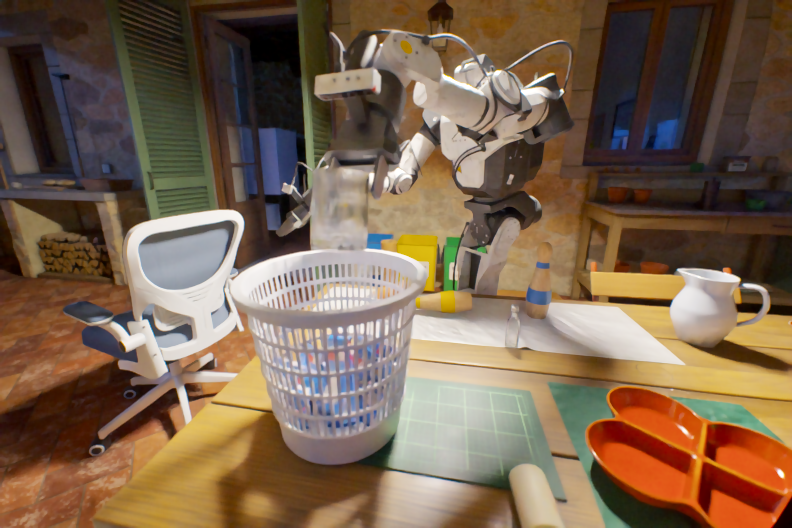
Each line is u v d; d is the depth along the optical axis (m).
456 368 0.732
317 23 2.491
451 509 0.437
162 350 1.294
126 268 1.147
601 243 2.838
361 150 0.478
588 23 2.469
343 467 0.496
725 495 0.442
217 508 0.440
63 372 1.950
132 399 1.724
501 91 0.648
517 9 2.531
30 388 1.816
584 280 2.710
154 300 1.248
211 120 3.276
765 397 0.645
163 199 2.887
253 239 3.997
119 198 3.132
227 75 3.528
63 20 3.260
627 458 0.496
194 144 3.097
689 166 2.578
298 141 8.681
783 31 2.271
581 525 0.419
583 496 0.455
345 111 2.969
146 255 1.200
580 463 0.503
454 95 0.615
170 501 0.450
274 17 3.209
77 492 1.251
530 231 2.926
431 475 0.481
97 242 3.351
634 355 0.776
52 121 4.009
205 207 3.292
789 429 0.564
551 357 0.771
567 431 0.559
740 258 2.672
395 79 0.521
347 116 0.532
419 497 0.452
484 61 0.944
